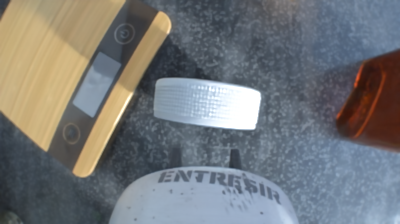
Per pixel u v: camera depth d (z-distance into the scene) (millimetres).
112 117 188
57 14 190
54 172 212
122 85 187
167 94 138
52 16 190
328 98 201
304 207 202
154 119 207
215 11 205
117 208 74
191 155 206
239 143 204
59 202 212
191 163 206
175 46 206
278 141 203
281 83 202
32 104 191
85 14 189
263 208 65
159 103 143
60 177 212
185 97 130
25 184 214
